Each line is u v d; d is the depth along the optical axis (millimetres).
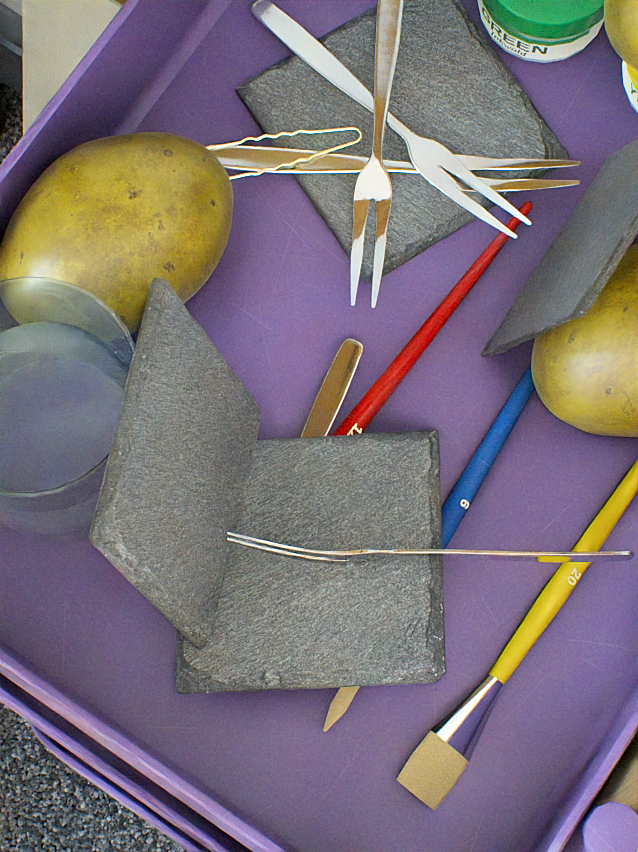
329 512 757
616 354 730
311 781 751
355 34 827
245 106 823
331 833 746
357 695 760
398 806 749
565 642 765
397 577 742
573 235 781
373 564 746
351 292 793
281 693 760
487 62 823
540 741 755
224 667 736
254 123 822
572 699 759
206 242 752
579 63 829
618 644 765
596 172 816
